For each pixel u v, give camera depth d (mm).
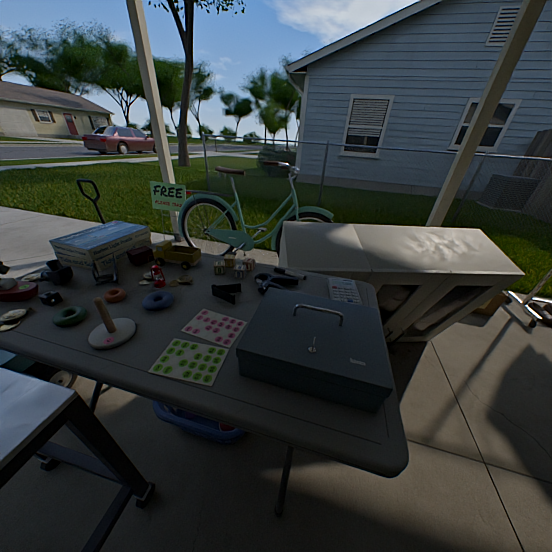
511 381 1370
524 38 1354
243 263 856
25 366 978
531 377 1405
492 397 1271
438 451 1025
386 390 388
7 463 376
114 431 1013
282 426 404
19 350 514
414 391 1273
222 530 778
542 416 1195
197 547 743
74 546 729
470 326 1786
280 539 769
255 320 505
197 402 431
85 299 668
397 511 847
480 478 949
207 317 632
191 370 487
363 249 1053
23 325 568
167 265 869
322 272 947
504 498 898
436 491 904
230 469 923
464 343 1621
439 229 1215
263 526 792
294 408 433
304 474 924
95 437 537
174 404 445
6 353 1042
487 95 1515
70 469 892
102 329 555
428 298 1152
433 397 1249
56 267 686
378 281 1016
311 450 394
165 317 624
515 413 1200
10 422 412
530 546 791
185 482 880
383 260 1015
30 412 428
